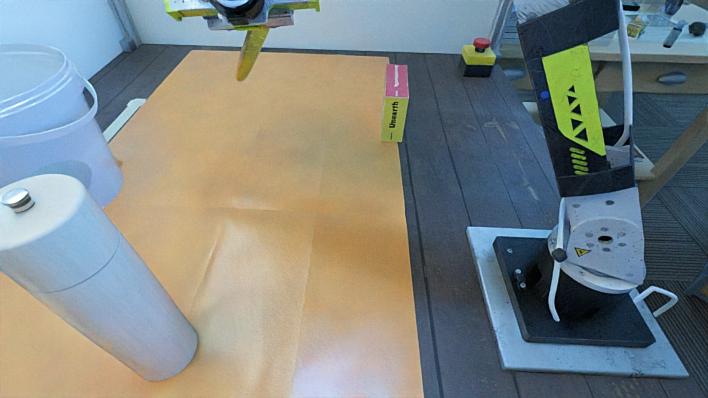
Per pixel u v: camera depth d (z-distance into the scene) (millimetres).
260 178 585
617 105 2444
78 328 263
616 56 1132
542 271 395
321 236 496
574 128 267
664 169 1524
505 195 567
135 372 346
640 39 1205
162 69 869
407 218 528
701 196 1798
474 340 397
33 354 378
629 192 286
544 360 371
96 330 265
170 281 444
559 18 223
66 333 394
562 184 301
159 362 334
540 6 227
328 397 353
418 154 640
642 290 1402
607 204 301
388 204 544
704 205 1752
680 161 1482
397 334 400
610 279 353
